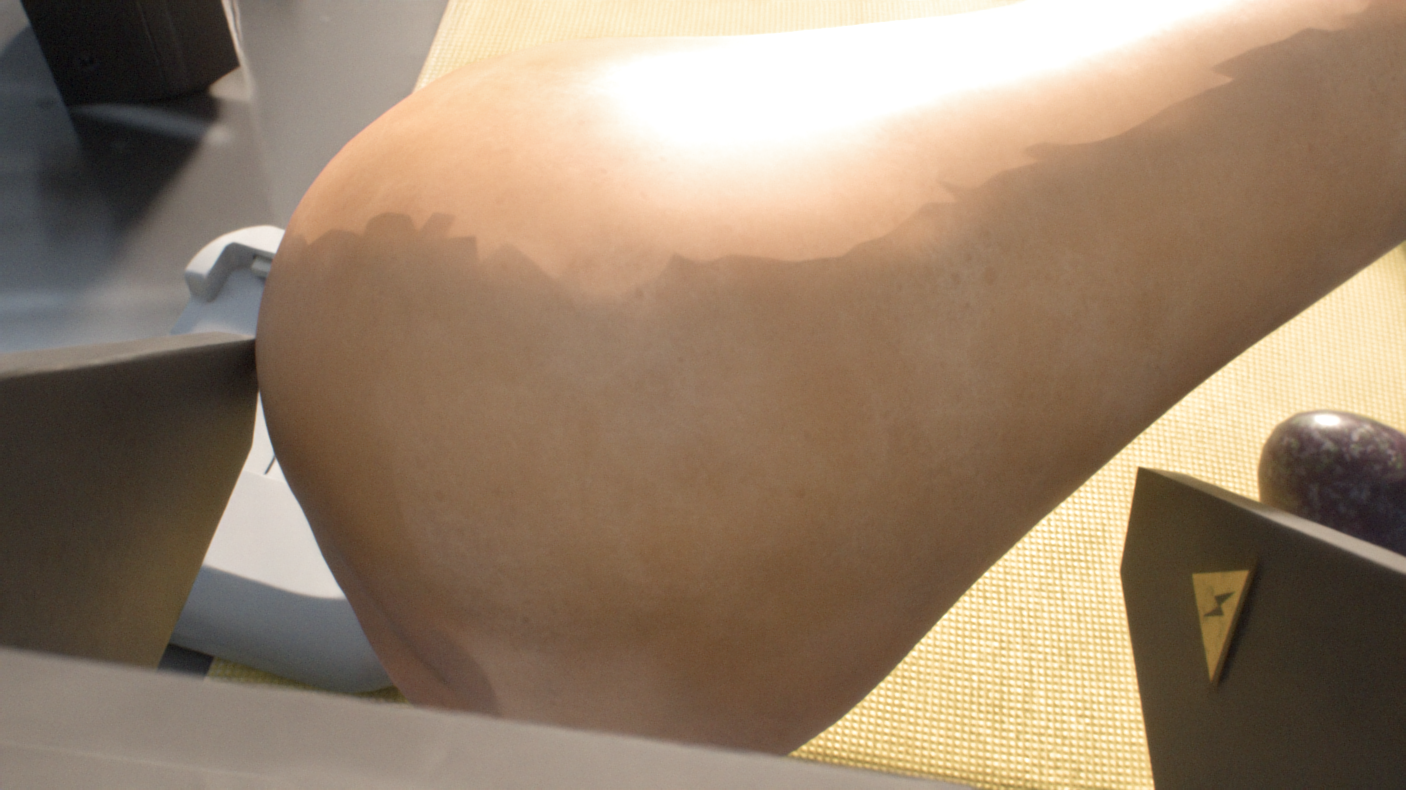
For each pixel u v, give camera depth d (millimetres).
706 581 90
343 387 93
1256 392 299
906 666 252
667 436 88
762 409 90
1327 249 110
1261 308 110
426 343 90
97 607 88
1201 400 296
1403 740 72
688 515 89
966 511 101
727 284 90
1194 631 102
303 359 96
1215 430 292
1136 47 107
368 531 93
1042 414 102
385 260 93
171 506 99
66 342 271
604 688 94
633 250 90
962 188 99
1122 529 275
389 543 92
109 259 284
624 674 93
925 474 96
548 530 87
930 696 249
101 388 84
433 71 324
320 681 227
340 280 95
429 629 94
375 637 106
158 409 94
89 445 83
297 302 98
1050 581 266
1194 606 101
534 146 95
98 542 87
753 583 92
